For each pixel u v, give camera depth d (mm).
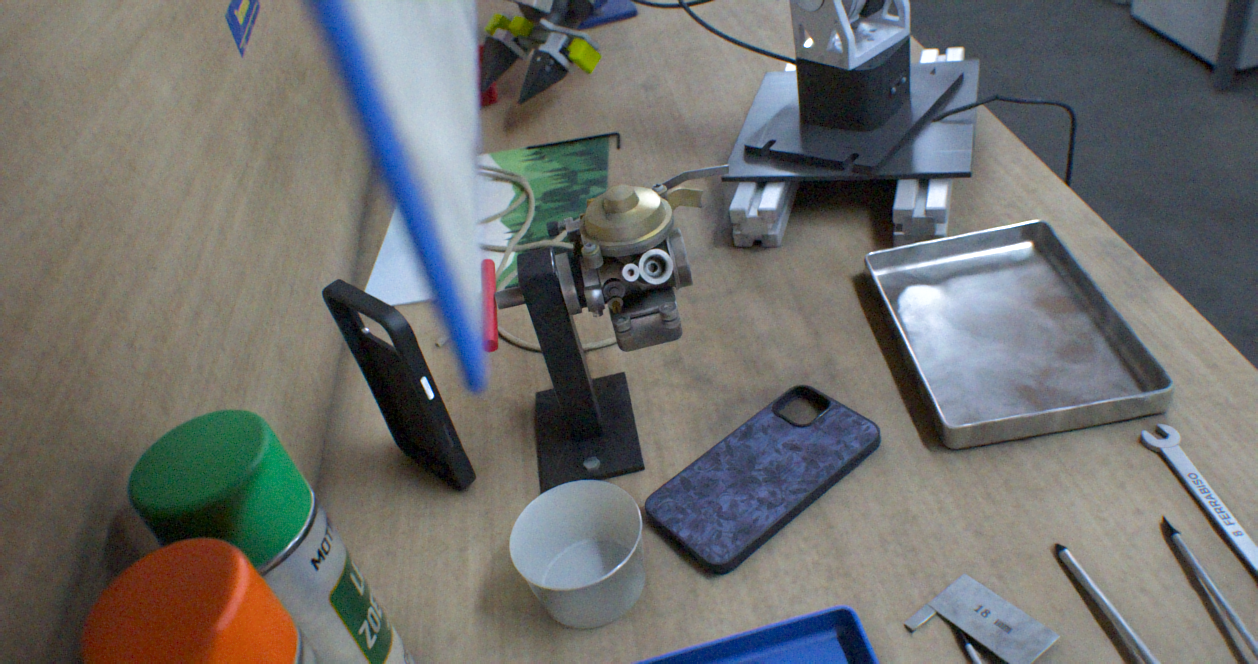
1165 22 2758
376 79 135
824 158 806
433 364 779
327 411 749
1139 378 618
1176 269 2029
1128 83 2657
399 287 876
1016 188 813
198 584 365
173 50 628
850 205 842
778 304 753
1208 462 561
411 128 149
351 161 1002
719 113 1029
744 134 885
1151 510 543
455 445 632
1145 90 2611
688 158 966
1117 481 563
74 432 425
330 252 855
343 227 914
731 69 1109
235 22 756
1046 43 2933
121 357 478
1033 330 672
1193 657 473
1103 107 2585
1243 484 545
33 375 406
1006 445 600
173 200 576
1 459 374
